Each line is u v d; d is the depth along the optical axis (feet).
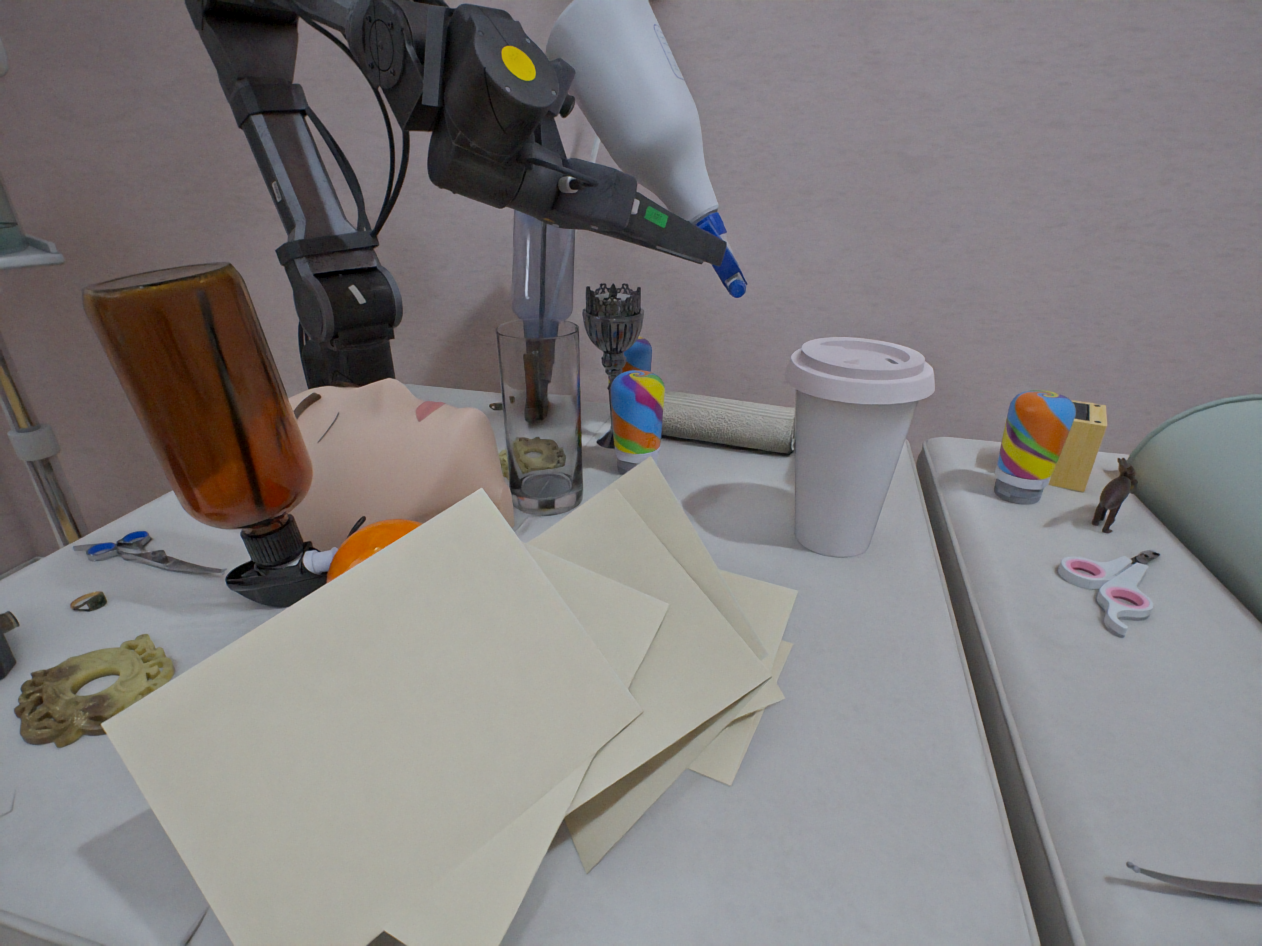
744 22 2.423
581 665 0.916
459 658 0.885
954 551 1.763
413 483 1.570
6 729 1.163
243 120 2.052
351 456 1.568
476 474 1.630
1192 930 0.880
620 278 2.945
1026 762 1.153
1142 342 2.551
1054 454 1.837
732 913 0.895
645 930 0.874
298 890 0.772
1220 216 2.325
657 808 1.035
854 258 2.674
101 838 0.983
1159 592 1.549
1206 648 1.377
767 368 2.956
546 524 1.803
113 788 1.059
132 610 1.459
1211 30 2.125
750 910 0.898
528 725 0.878
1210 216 2.332
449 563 0.920
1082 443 1.945
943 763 1.115
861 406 1.442
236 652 0.832
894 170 2.508
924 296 2.671
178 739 0.792
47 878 0.935
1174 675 1.306
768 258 2.755
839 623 1.439
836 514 1.602
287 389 3.673
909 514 1.874
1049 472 1.869
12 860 0.956
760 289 2.817
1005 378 2.729
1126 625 1.441
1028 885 1.045
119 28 3.017
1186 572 1.623
